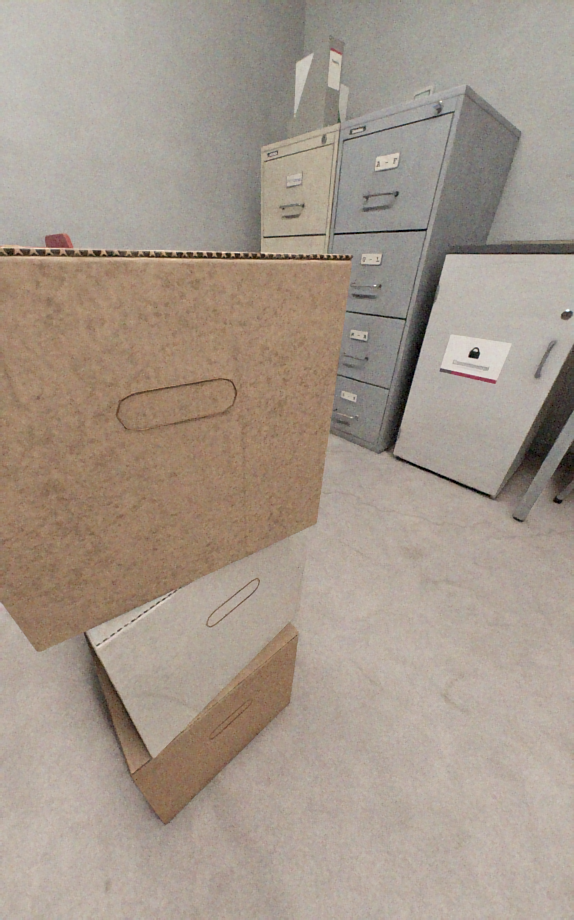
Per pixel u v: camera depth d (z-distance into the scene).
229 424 0.266
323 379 0.298
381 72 1.616
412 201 1.189
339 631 0.888
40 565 0.236
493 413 1.251
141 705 0.364
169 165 1.623
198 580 0.347
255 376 0.258
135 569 0.286
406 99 1.582
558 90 1.241
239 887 0.525
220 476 0.287
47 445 0.201
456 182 1.159
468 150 1.129
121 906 0.509
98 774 0.638
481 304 1.156
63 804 0.603
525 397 1.159
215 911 0.506
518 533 1.216
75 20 1.228
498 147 1.260
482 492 1.427
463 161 1.136
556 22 1.189
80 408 0.201
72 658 0.821
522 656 0.838
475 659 0.830
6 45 1.144
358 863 0.548
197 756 0.534
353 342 1.573
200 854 0.554
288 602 0.559
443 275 1.209
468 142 1.110
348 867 0.544
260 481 0.318
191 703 0.450
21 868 0.539
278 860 0.549
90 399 0.201
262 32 1.664
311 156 1.400
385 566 1.078
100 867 0.541
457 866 0.546
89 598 0.274
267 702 0.640
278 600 0.524
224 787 0.624
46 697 0.748
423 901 0.516
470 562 1.097
